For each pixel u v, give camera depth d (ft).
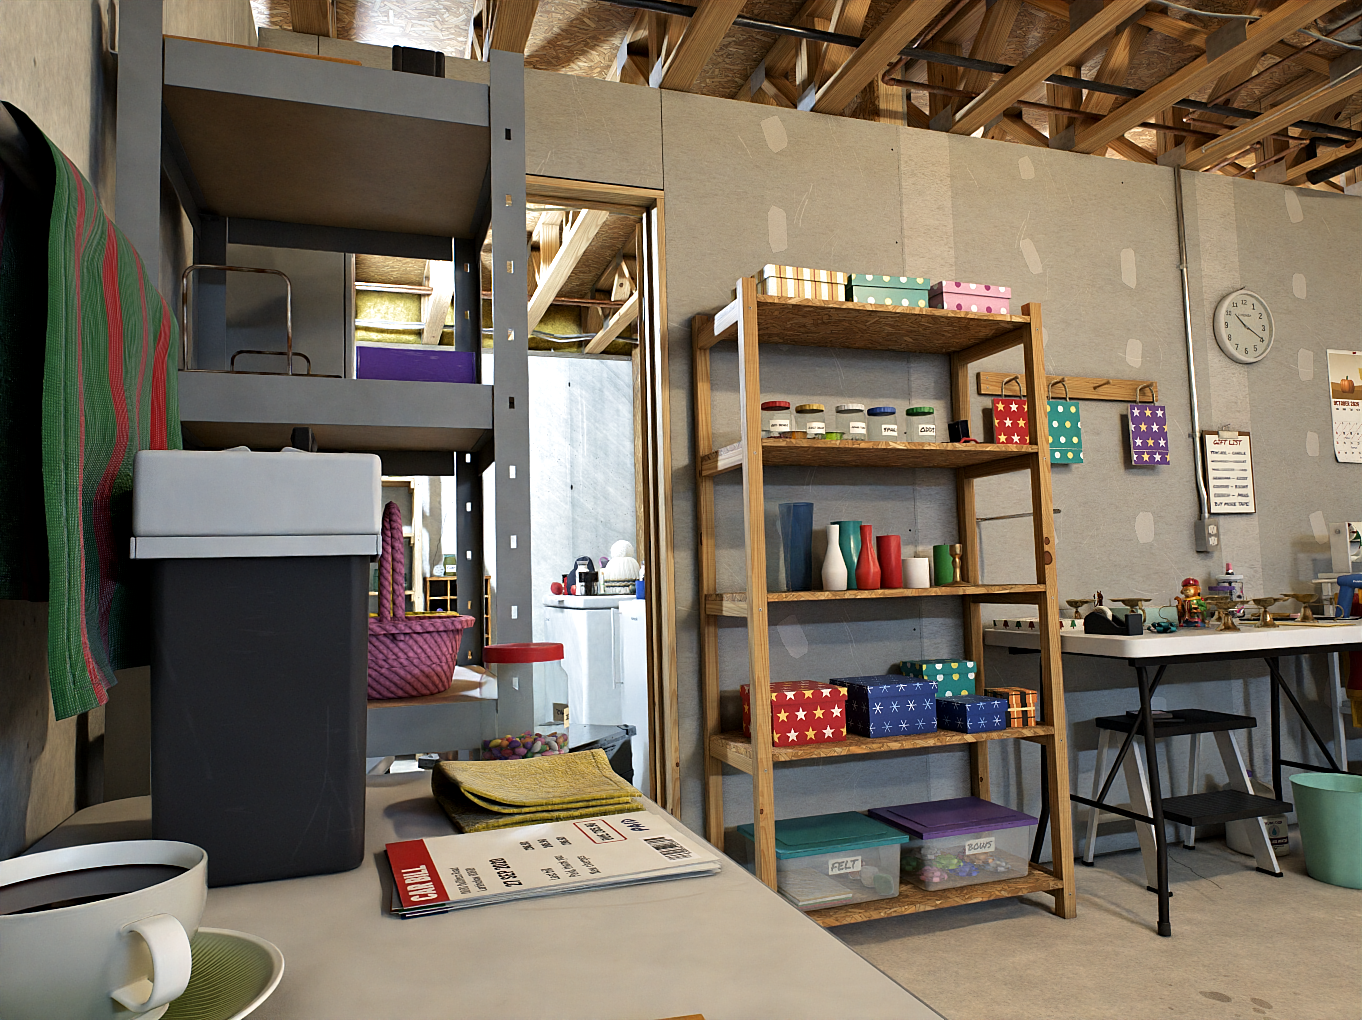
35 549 2.028
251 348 4.922
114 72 3.262
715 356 8.725
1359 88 9.159
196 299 4.342
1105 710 9.868
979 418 9.646
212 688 1.878
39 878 1.343
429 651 3.347
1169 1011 6.301
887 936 7.740
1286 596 8.962
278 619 1.926
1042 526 8.266
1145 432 10.105
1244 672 10.545
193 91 3.324
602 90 8.571
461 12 9.436
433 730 3.151
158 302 2.446
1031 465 8.401
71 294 1.684
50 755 2.591
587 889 1.788
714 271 8.793
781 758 7.264
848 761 8.833
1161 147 11.130
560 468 18.498
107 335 1.950
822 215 9.229
